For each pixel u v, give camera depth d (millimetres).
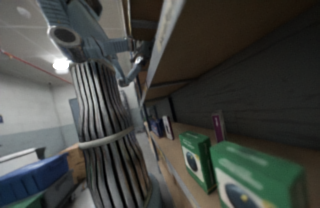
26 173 545
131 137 492
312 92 188
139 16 401
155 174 902
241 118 354
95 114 368
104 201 327
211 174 177
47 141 2177
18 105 1764
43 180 598
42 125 2152
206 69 406
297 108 214
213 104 477
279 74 230
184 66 308
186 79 491
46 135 2190
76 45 264
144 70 926
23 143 1700
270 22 178
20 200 535
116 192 338
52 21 248
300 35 185
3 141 1439
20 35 1163
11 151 1504
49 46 1443
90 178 354
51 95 2608
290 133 234
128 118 520
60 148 2485
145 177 470
